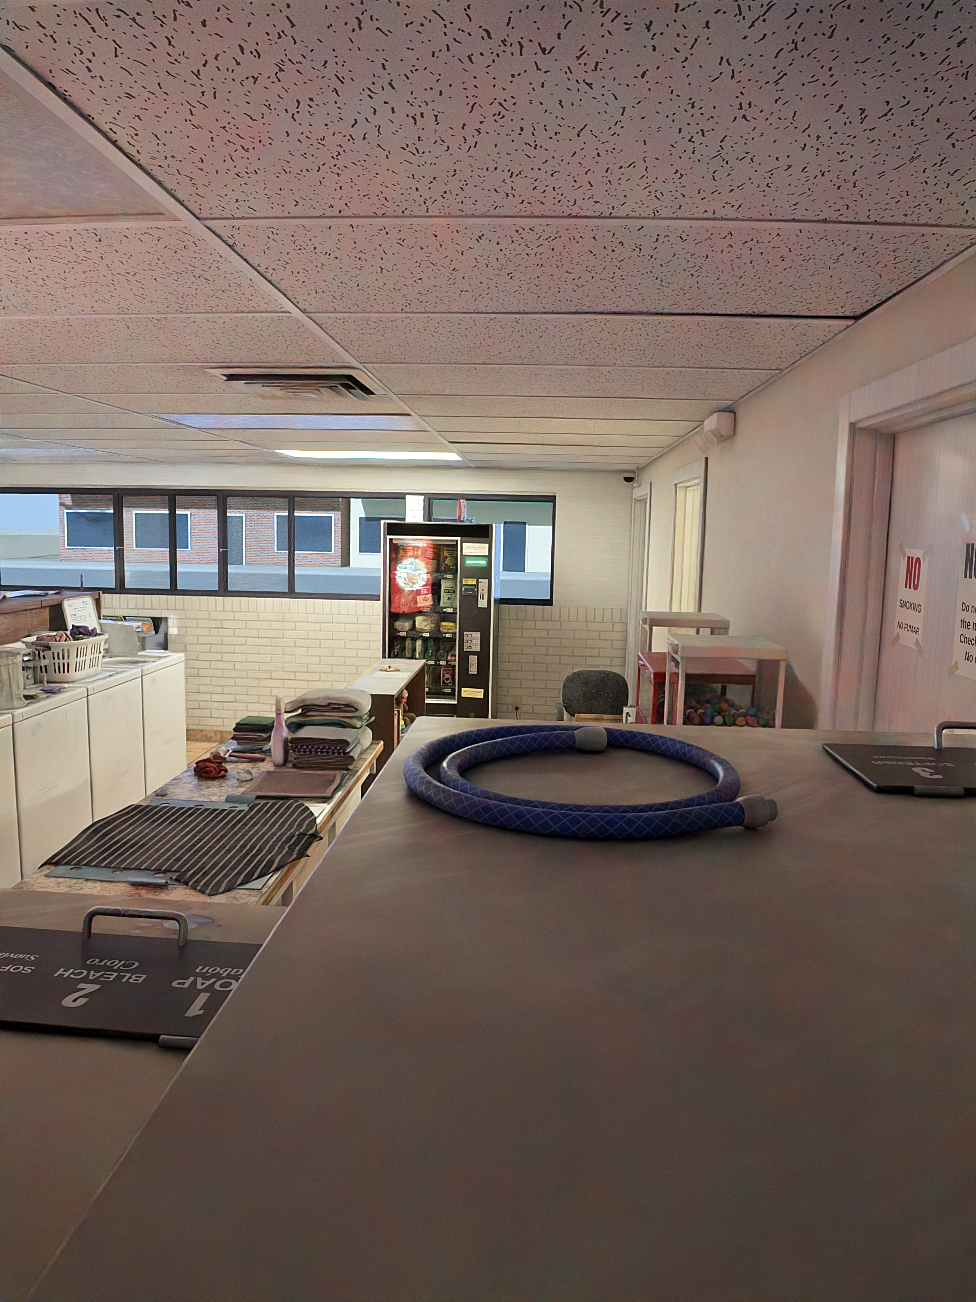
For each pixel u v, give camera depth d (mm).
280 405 3501
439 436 4567
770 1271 252
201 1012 671
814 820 673
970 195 1161
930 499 1738
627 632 6933
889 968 440
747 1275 251
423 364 2540
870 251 1415
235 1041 366
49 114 981
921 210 1227
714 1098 335
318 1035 373
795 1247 262
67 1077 595
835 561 2019
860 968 440
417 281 1667
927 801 726
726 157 1074
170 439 5034
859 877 560
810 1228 269
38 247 1484
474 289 1714
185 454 6098
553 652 7079
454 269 1581
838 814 689
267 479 7038
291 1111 322
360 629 7151
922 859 593
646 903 517
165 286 1740
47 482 7148
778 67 855
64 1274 244
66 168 1148
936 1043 373
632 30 802
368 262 1557
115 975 721
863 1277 250
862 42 803
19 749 4102
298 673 7225
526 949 456
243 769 3343
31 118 998
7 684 4537
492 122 997
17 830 4098
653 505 5636
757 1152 305
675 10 768
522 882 544
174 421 4135
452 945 459
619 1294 244
